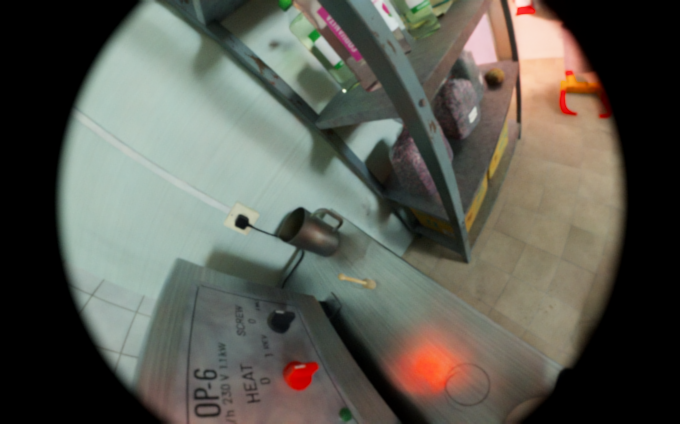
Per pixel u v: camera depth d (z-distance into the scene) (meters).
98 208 0.236
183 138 0.337
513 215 0.741
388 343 0.245
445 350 0.187
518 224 0.702
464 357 0.165
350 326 0.308
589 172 0.466
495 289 0.647
